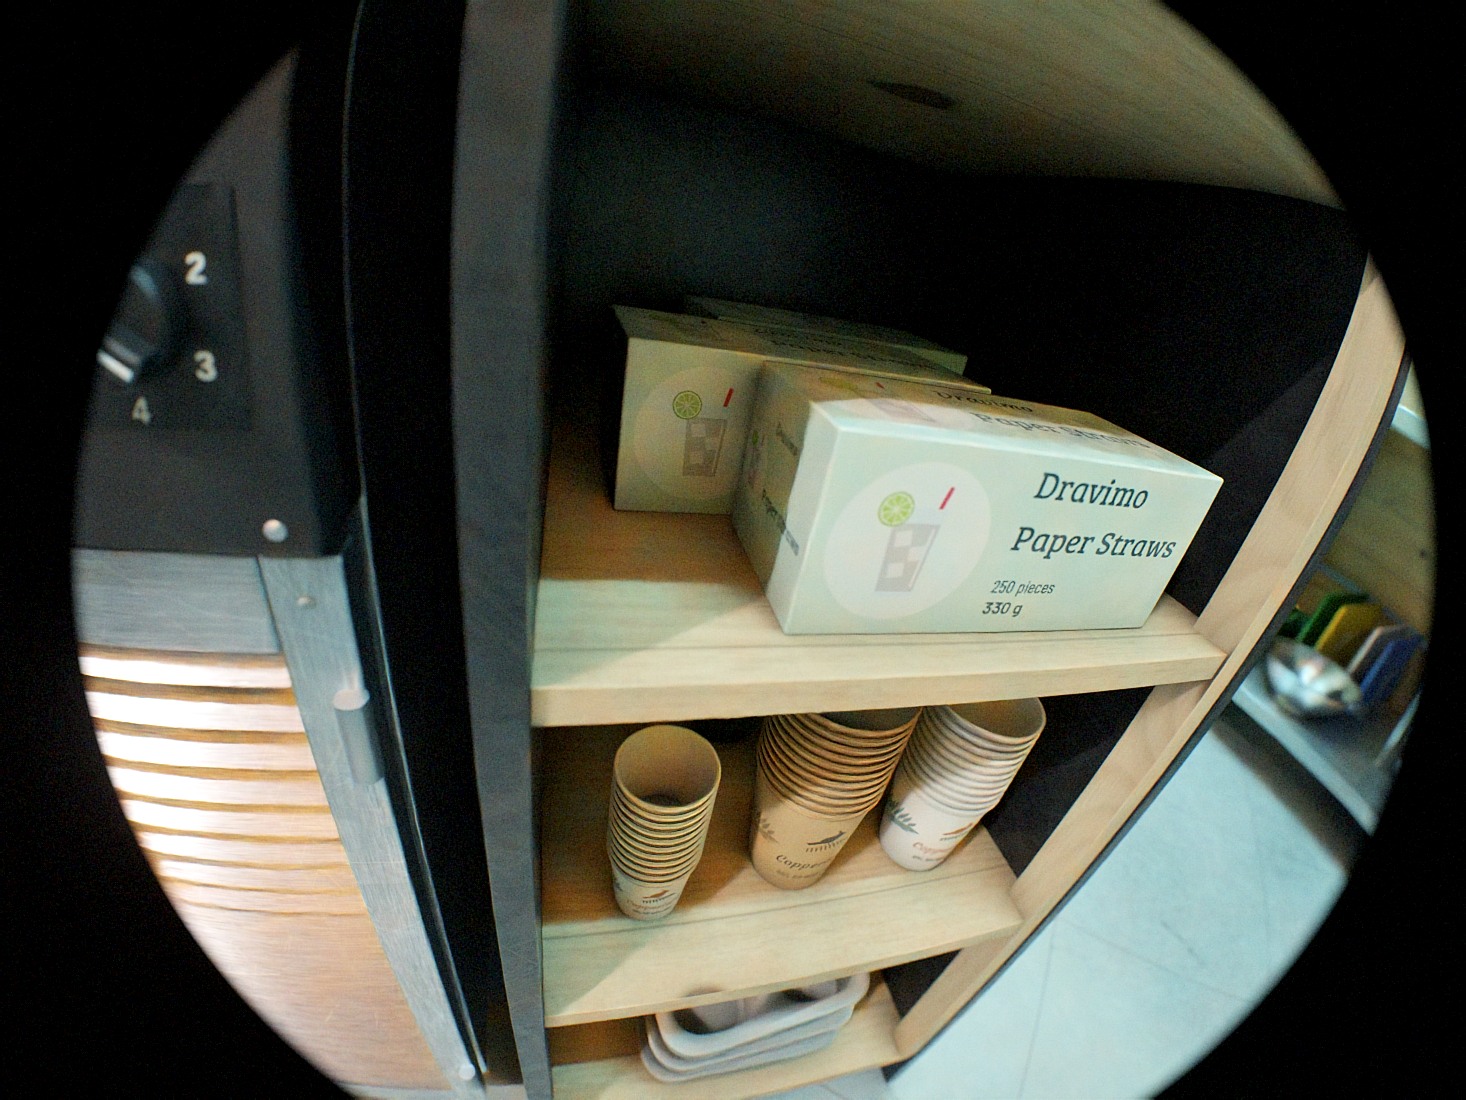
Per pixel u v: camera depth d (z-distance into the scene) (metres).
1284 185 0.256
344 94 0.135
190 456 0.136
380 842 0.238
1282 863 0.978
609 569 0.260
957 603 0.257
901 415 0.233
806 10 0.230
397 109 0.179
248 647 0.178
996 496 0.232
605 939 0.365
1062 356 0.444
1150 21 0.151
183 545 0.147
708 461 0.311
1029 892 0.424
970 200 0.551
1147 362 0.372
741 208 0.534
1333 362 0.259
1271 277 0.289
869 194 0.555
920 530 0.231
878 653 0.243
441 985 0.312
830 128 0.476
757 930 0.391
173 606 0.164
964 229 0.560
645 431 0.292
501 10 0.099
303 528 0.155
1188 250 0.339
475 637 0.170
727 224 0.538
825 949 0.386
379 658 0.227
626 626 0.227
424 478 0.281
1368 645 1.146
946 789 0.396
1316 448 0.257
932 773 0.399
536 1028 0.314
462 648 0.419
